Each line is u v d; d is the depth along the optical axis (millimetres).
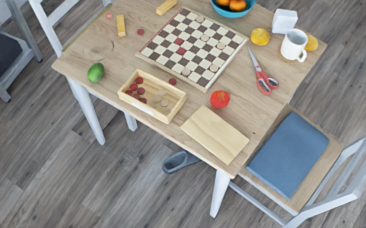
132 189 1861
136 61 1204
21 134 1830
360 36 2286
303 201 1495
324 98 2129
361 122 2134
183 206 1881
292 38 1259
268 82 1243
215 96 1156
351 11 2330
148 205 1857
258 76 1244
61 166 1830
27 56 1780
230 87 1231
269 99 1242
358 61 2233
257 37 1256
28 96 1877
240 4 1233
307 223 1956
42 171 1810
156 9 1234
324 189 2009
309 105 2104
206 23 1263
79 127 1885
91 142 1878
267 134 1532
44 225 1759
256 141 1203
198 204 1894
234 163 1177
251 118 1217
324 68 2178
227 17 1294
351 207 2012
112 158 1878
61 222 1775
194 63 1219
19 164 1797
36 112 1866
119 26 1199
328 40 2233
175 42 1222
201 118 1176
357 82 2193
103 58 1190
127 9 1246
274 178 1472
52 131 1859
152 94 1178
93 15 2040
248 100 1230
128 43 1215
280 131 1518
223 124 1183
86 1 2057
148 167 1895
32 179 1794
